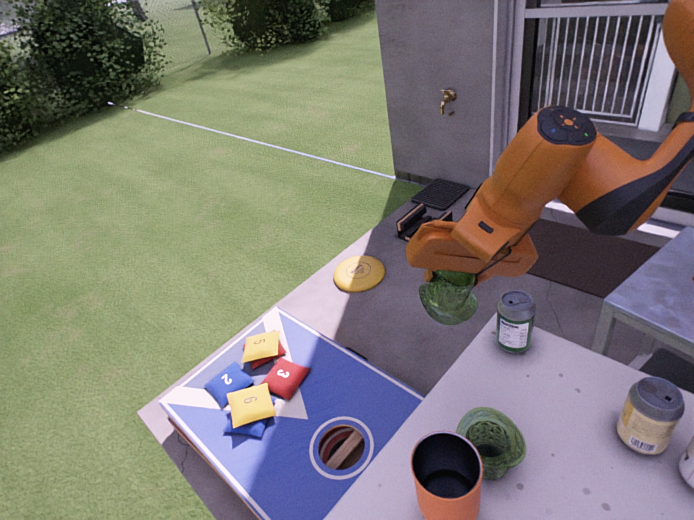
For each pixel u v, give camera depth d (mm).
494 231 574
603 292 1879
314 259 2580
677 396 610
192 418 1573
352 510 679
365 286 2162
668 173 519
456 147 2671
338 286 2222
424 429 763
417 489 553
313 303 2169
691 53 520
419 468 593
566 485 652
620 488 637
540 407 756
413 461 555
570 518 618
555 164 500
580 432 710
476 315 1916
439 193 2737
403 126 2876
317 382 1600
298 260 2600
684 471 616
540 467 679
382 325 1969
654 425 612
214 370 1736
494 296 1986
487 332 906
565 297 1906
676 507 606
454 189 2746
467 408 779
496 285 2039
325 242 2699
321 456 1452
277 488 1317
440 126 2670
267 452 1416
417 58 2526
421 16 2368
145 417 1802
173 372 2069
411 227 2535
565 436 710
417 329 1913
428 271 700
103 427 1888
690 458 598
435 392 816
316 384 1594
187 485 1611
